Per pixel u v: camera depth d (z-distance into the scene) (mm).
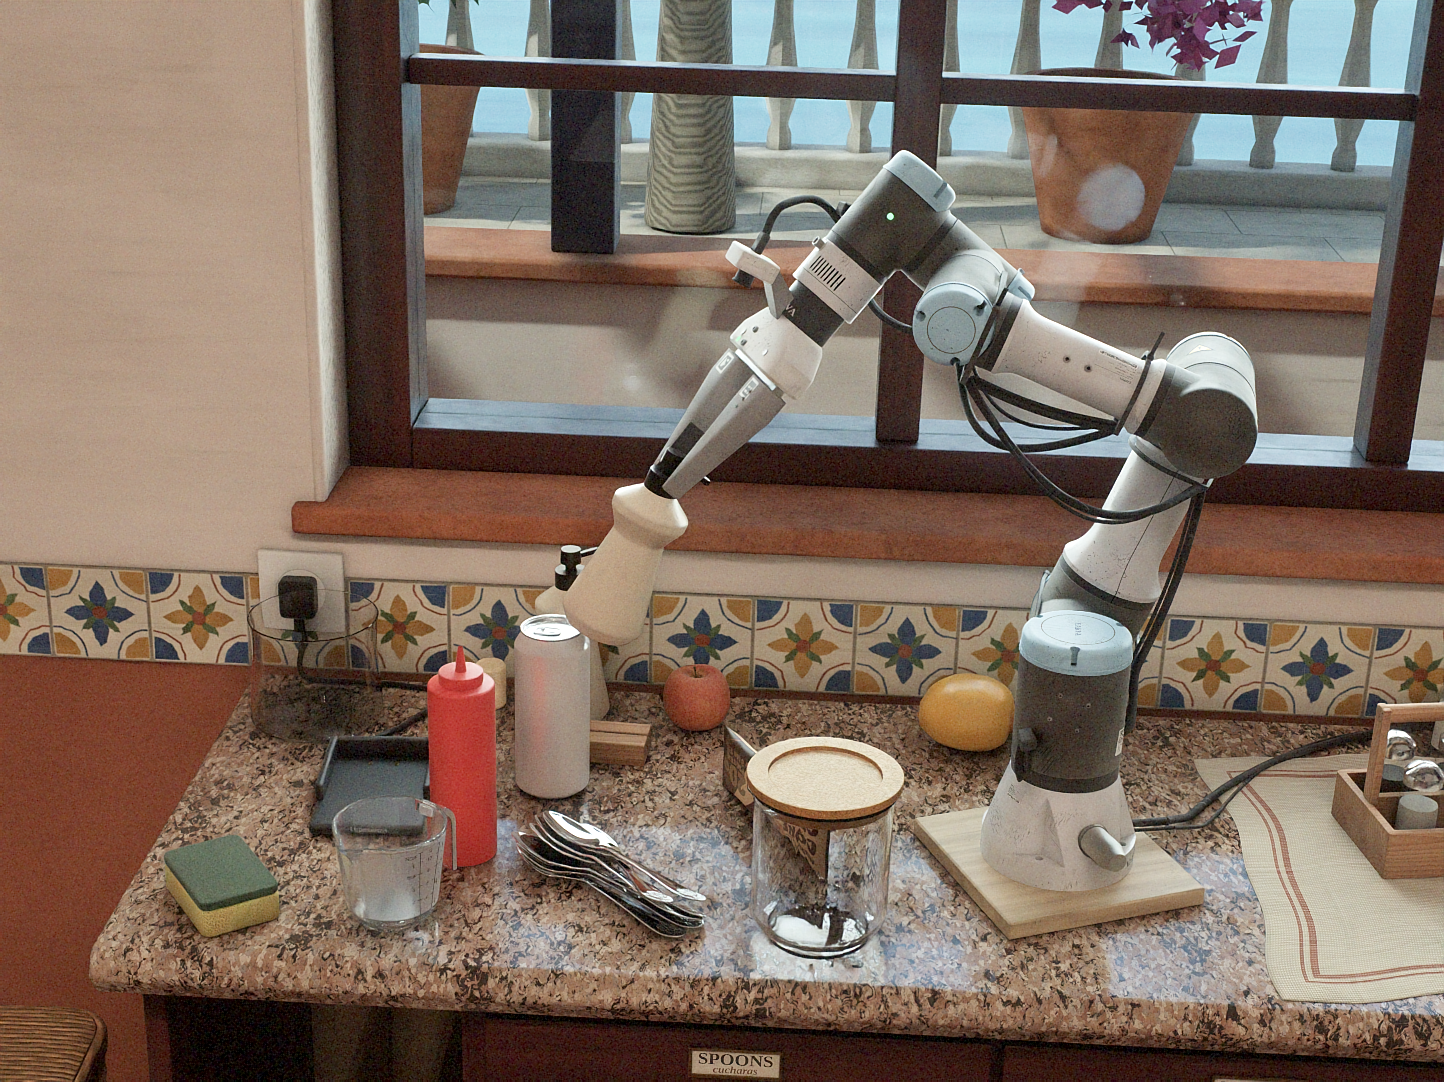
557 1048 1693
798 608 2084
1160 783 1959
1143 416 1650
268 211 1967
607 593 1810
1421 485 2124
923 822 1846
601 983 1643
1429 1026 1620
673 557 2075
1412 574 2023
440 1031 2252
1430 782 1792
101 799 2207
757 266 1737
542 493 2109
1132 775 1972
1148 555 1791
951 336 1642
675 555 2074
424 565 2091
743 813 1885
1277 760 1992
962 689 1978
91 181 1965
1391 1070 1661
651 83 2049
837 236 1754
